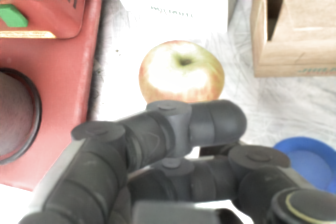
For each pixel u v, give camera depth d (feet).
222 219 0.589
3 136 1.154
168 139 0.516
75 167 0.405
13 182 1.251
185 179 0.551
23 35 1.318
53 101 1.275
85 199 0.362
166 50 1.060
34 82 1.332
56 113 1.256
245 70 1.138
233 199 0.567
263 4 0.810
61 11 1.124
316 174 0.969
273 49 0.863
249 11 1.184
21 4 1.026
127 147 0.488
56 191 0.365
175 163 0.580
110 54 1.353
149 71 1.054
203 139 0.537
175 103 0.571
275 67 0.999
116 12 1.393
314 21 0.565
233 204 0.574
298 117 1.041
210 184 0.553
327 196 0.428
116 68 1.326
